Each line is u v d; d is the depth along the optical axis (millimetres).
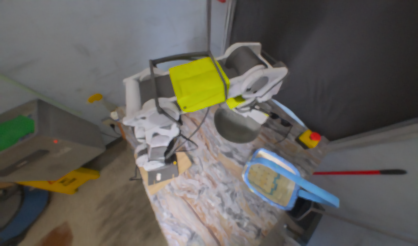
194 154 490
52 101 650
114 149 1300
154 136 177
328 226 882
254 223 384
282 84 213
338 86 397
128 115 123
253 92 166
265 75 141
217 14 775
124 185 1131
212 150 501
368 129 383
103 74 757
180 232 366
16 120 575
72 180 996
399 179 478
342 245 726
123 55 755
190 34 954
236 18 579
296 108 583
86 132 823
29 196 879
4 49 442
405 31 241
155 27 757
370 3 256
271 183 440
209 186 433
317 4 328
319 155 506
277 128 565
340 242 746
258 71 138
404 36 245
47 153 607
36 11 433
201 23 944
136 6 624
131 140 510
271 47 519
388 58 279
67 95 706
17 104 581
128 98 133
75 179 1009
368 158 536
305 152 511
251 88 154
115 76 815
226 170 463
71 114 786
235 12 570
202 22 937
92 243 915
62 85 656
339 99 410
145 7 651
